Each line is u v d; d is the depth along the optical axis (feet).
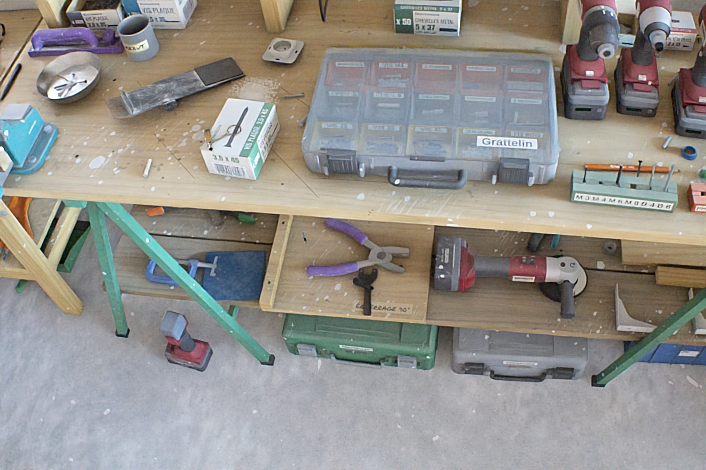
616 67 4.352
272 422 6.295
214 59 4.890
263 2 4.766
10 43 5.654
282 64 4.781
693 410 5.917
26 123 4.429
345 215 4.065
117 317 6.555
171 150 4.429
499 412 6.132
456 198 3.991
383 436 6.121
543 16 4.823
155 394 6.556
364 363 6.445
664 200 3.712
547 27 4.752
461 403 6.219
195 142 4.446
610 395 6.098
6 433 6.445
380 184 4.101
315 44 4.867
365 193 4.075
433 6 4.655
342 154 3.931
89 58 4.921
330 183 4.142
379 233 6.277
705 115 3.925
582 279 5.812
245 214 6.520
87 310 7.165
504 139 3.850
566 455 5.841
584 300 5.748
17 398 6.653
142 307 7.122
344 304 5.907
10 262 6.509
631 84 4.145
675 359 6.083
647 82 4.088
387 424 6.180
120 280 6.329
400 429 6.142
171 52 4.992
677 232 3.713
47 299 7.293
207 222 6.603
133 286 6.278
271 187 4.171
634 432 5.878
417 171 4.020
